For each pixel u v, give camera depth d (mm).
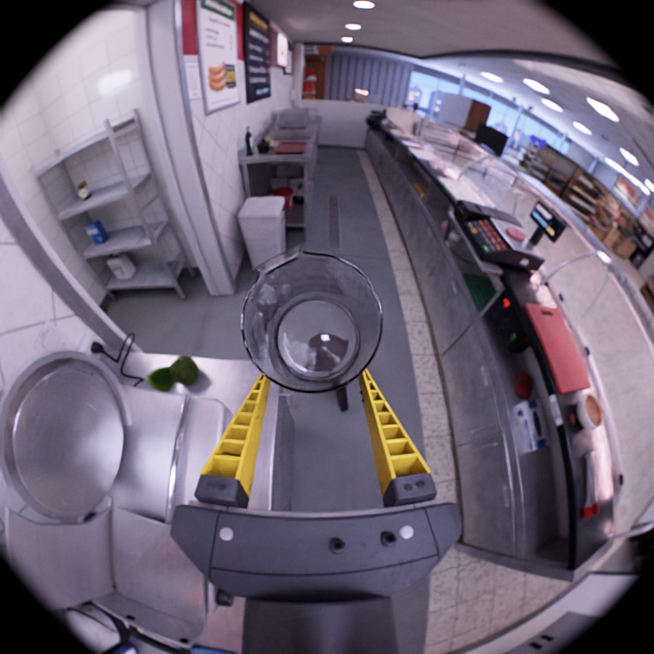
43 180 714
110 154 934
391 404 1480
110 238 1393
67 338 419
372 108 3578
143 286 1678
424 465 108
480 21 531
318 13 1020
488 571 831
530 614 505
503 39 645
